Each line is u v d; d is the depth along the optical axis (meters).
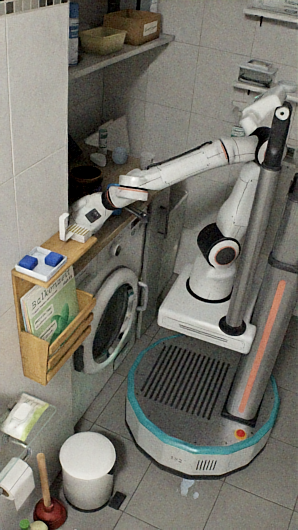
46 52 0.991
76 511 1.773
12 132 0.984
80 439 1.722
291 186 1.455
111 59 1.798
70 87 2.284
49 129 1.103
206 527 1.767
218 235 1.558
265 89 2.072
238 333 1.537
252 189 1.474
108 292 1.820
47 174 1.160
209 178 2.584
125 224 1.759
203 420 1.861
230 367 2.092
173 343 2.178
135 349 2.484
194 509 1.824
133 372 2.025
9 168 1.016
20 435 1.240
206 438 1.796
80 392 1.998
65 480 1.699
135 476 1.920
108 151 2.203
